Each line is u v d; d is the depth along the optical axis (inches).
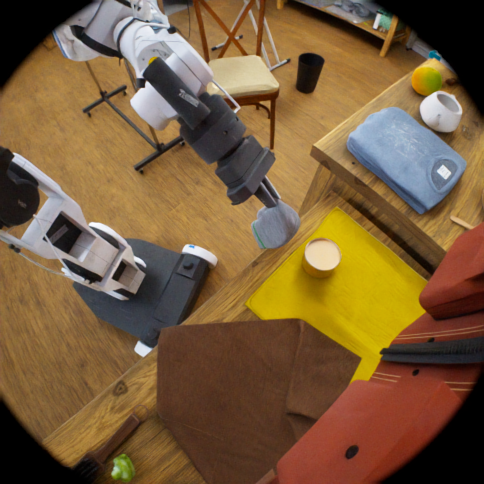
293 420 17.60
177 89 11.64
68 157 70.57
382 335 19.94
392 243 23.29
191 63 12.19
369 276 22.02
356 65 85.74
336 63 86.06
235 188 15.95
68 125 76.51
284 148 68.95
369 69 84.82
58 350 49.10
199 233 59.18
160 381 19.09
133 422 17.50
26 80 92.55
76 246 27.05
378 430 6.00
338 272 22.26
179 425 17.63
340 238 23.57
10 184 16.64
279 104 76.44
